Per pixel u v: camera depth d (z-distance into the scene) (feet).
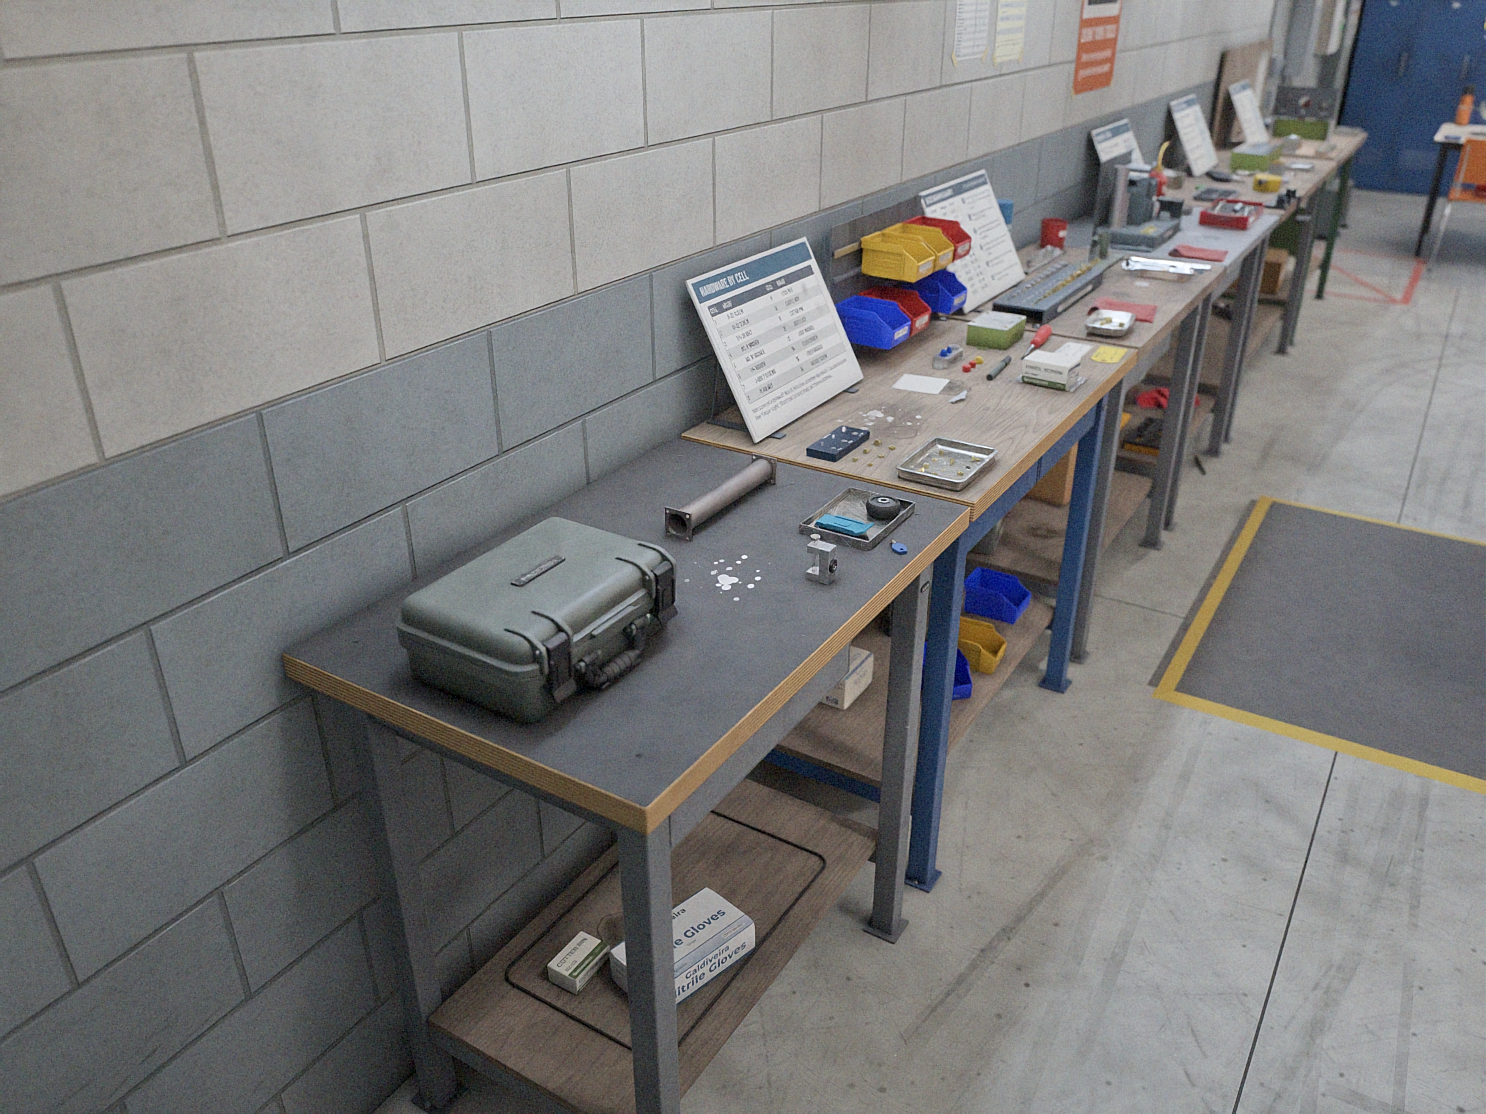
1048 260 11.269
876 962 7.271
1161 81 15.056
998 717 9.621
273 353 4.616
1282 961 7.240
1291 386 17.049
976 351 8.739
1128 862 8.062
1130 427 13.537
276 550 4.864
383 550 5.387
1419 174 31.136
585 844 7.518
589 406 6.446
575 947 6.280
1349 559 12.054
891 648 6.540
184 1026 5.040
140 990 4.794
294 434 4.800
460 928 6.590
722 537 5.947
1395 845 8.183
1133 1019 6.855
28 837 4.205
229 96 4.181
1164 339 10.289
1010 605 9.057
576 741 4.403
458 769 6.237
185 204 4.142
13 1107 4.402
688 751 4.346
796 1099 6.387
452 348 5.450
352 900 5.772
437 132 5.052
